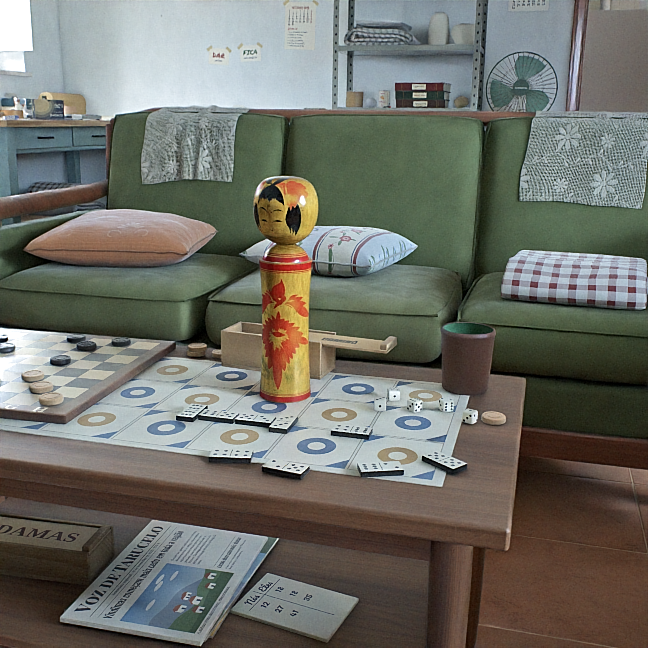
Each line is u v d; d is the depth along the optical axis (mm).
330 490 851
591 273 1768
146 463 910
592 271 1772
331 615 1103
